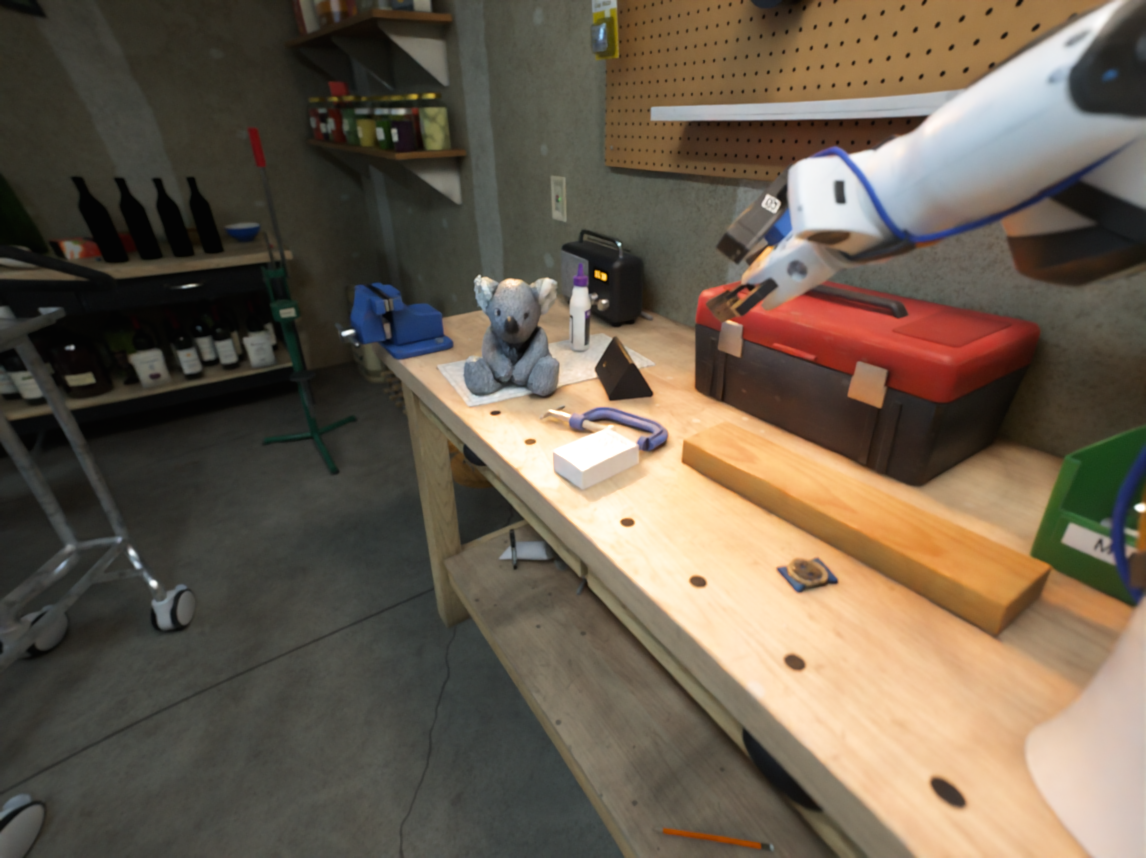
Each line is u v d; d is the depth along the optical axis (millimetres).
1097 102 388
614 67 1331
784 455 786
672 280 1383
